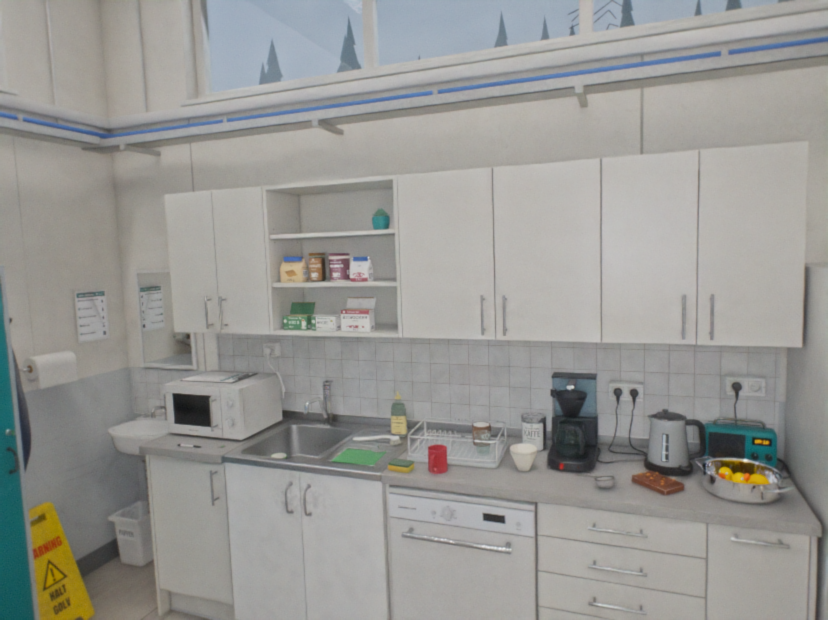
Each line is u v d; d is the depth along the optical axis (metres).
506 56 2.595
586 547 2.133
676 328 2.180
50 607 2.783
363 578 2.462
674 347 2.487
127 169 3.470
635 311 2.225
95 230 3.397
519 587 2.212
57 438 3.176
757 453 2.275
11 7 2.934
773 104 2.278
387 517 2.417
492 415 2.807
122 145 3.132
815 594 1.883
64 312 3.213
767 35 2.237
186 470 2.782
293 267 2.805
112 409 3.512
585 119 2.529
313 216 3.019
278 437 2.981
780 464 2.326
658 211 2.161
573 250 2.283
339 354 3.074
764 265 2.057
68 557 2.927
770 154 2.016
